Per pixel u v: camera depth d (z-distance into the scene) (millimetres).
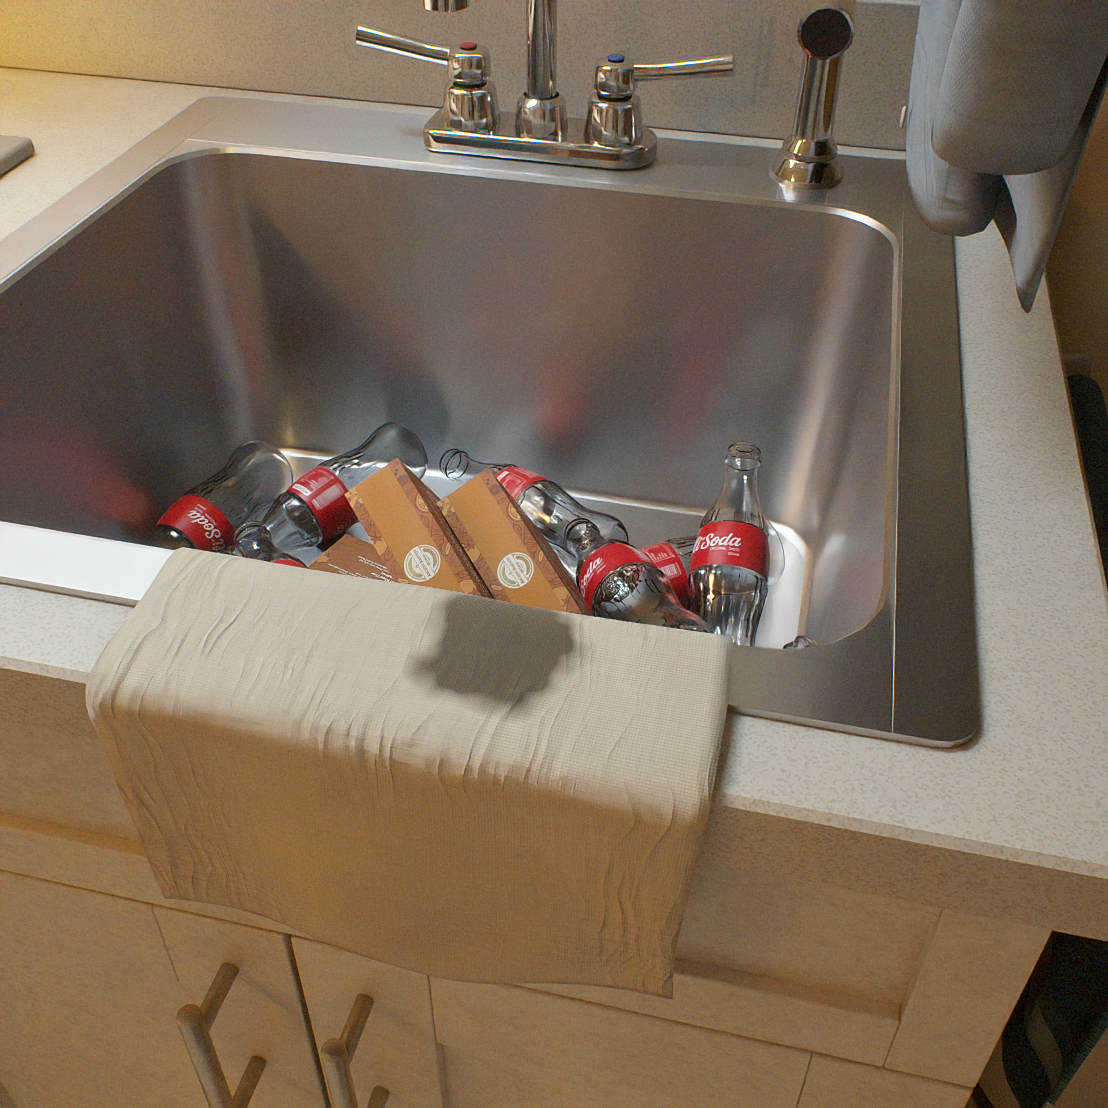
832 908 469
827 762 406
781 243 780
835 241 768
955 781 400
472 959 478
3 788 559
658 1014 535
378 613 451
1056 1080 686
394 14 865
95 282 749
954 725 414
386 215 834
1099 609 468
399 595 459
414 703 418
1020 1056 738
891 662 439
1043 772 403
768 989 505
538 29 769
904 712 419
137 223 786
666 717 412
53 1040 734
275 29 893
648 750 401
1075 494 527
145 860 555
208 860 488
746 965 508
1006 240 480
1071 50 317
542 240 817
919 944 471
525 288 842
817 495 861
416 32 870
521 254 827
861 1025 502
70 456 744
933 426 561
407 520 646
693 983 512
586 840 414
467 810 417
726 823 400
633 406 878
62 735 506
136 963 624
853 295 776
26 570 474
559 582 644
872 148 847
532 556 653
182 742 434
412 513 647
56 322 715
